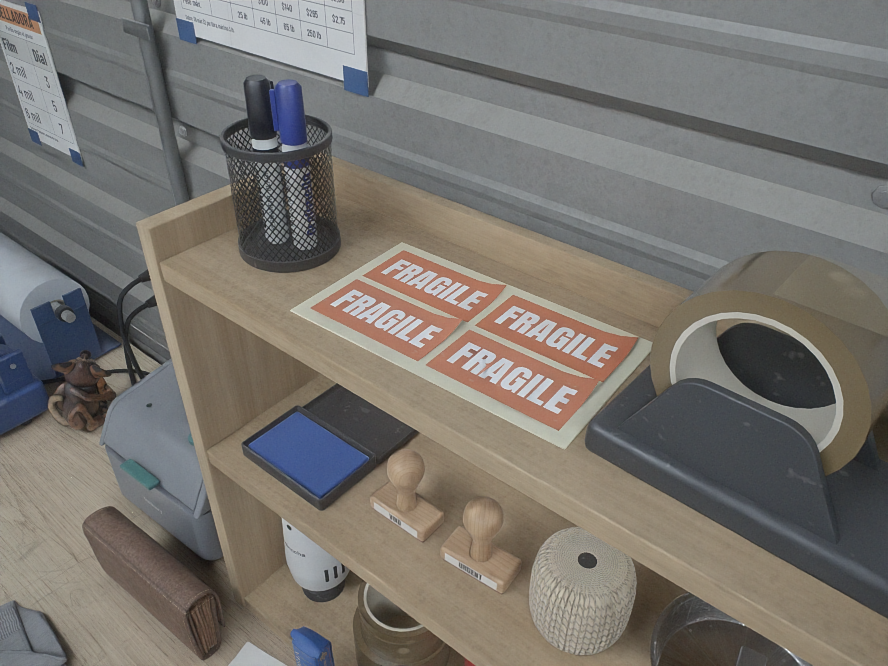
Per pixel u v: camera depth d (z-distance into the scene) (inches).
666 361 14.89
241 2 27.94
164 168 37.75
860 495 14.62
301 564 31.36
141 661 31.99
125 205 44.07
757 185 19.39
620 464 16.04
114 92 37.44
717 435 14.34
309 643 27.87
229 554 31.80
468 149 24.34
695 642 21.41
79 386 42.26
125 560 31.50
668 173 20.51
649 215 21.17
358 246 24.00
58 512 38.45
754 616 13.76
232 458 27.69
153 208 42.18
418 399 18.06
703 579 14.17
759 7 16.88
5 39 42.37
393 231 24.83
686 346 14.89
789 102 17.40
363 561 24.08
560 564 20.73
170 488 34.29
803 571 14.20
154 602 31.32
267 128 21.49
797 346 15.10
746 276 13.58
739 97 18.07
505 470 16.59
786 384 15.65
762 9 16.86
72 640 32.74
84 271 51.65
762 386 16.06
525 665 21.29
